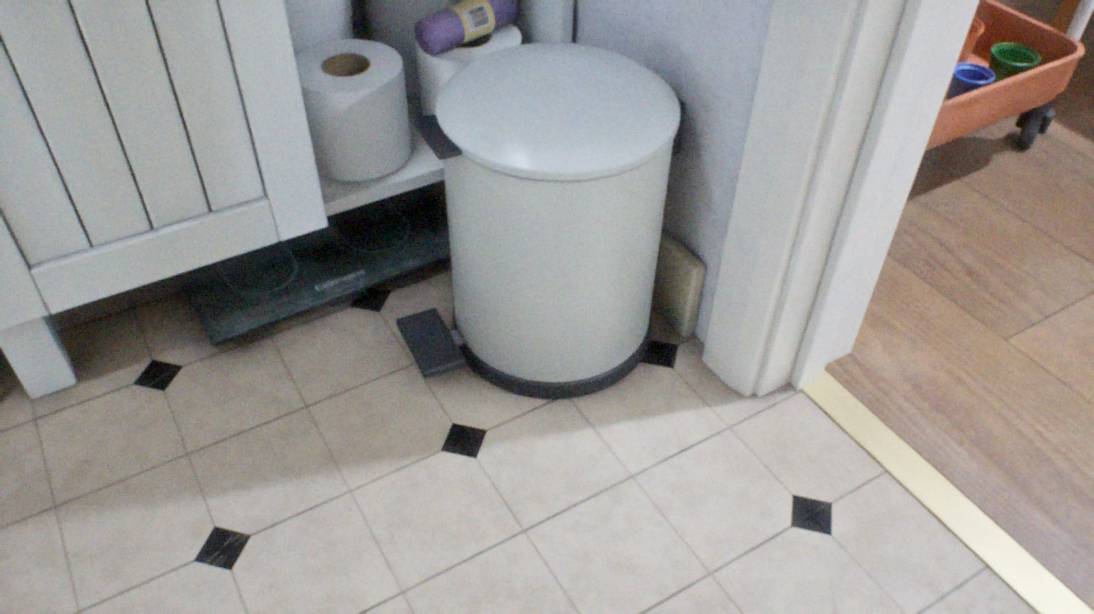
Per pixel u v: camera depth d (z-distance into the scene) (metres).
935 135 0.957
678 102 0.724
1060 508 0.746
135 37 0.653
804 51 0.606
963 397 0.835
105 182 0.708
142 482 0.746
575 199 0.668
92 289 0.751
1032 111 1.114
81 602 0.666
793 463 0.775
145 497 0.736
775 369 0.812
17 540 0.704
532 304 0.745
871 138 0.650
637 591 0.682
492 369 0.821
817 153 0.649
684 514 0.734
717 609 0.672
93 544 0.702
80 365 0.843
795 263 0.717
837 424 0.807
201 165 0.742
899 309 0.924
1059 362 0.872
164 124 0.704
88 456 0.765
